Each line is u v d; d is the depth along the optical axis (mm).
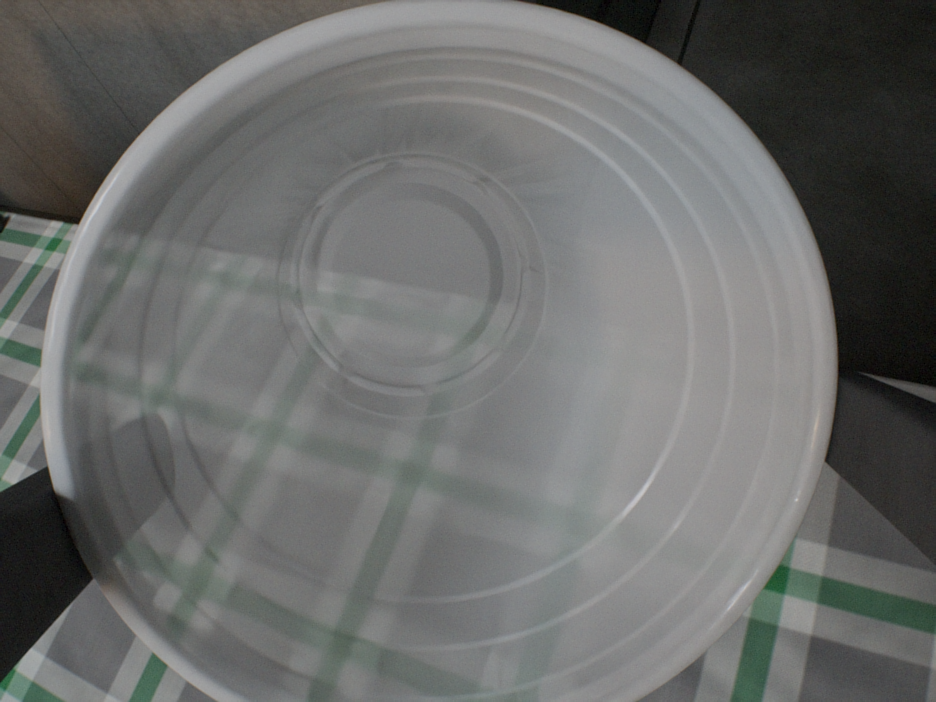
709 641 217
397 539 257
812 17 1650
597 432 261
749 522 232
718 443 248
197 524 279
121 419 315
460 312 302
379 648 239
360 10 934
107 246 377
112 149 1495
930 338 1187
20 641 72
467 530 253
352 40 987
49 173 1711
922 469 74
